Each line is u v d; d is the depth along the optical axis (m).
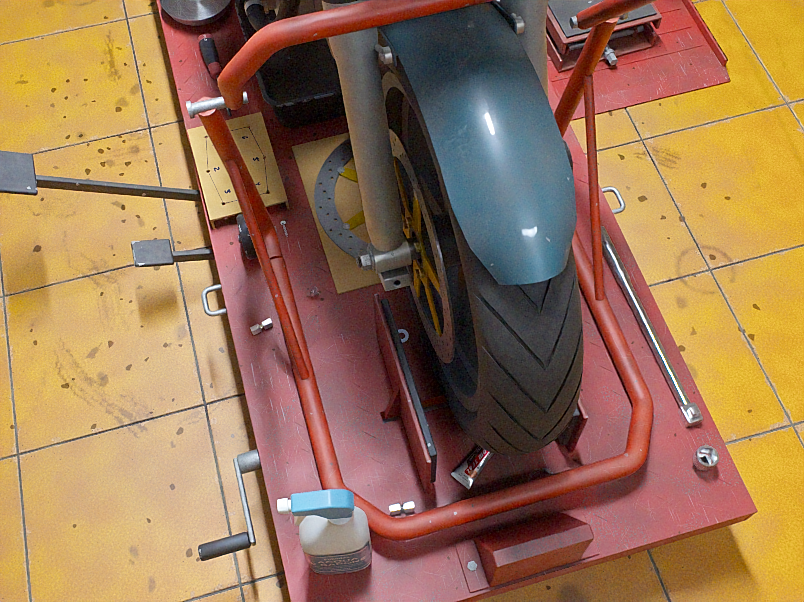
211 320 1.777
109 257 1.849
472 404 1.204
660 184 1.916
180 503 1.606
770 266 1.818
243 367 1.509
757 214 1.877
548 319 0.968
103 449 1.655
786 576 1.534
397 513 1.381
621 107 2.010
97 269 1.836
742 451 1.637
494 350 0.990
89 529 1.587
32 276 1.830
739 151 1.953
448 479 1.414
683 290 1.795
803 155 1.946
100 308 1.793
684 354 1.729
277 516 1.390
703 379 1.704
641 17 1.994
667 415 1.459
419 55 0.983
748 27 2.121
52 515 1.600
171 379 1.719
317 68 1.812
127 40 2.129
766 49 2.088
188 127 1.750
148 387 1.712
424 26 1.001
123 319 1.781
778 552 1.553
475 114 0.929
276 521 1.386
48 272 1.834
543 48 1.091
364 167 1.122
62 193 1.925
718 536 1.566
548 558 1.272
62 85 2.066
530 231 0.914
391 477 1.416
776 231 1.856
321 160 1.704
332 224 1.631
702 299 1.785
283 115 1.695
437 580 1.342
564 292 0.969
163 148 1.979
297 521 1.167
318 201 1.655
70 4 2.185
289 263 1.603
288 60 1.823
